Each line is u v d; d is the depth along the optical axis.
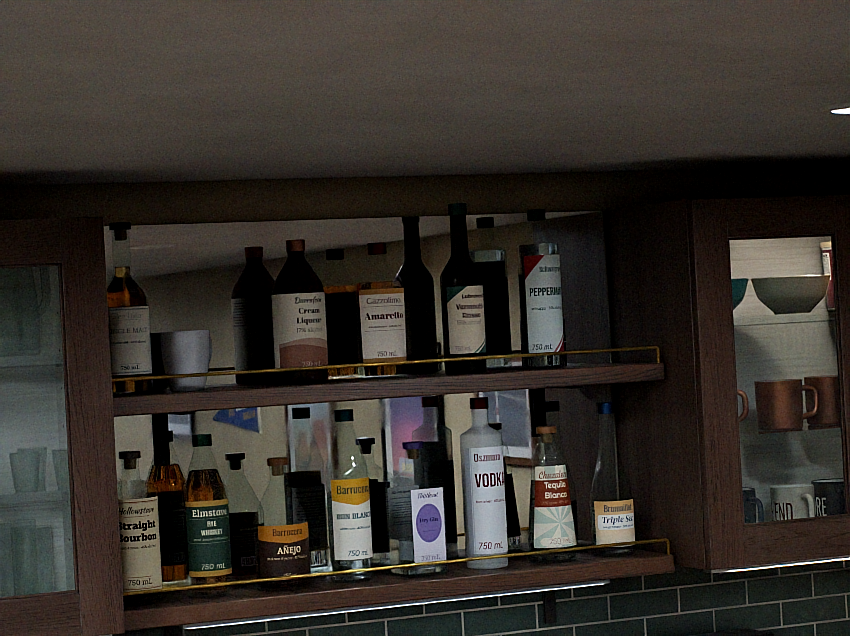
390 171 3.802
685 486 3.870
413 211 3.954
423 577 3.759
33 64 2.080
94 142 2.940
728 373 3.824
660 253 3.913
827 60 2.406
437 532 3.780
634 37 2.114
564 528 3.876
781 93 2.758
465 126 2.993
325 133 2.988
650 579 4.118
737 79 2.559
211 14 1.814
